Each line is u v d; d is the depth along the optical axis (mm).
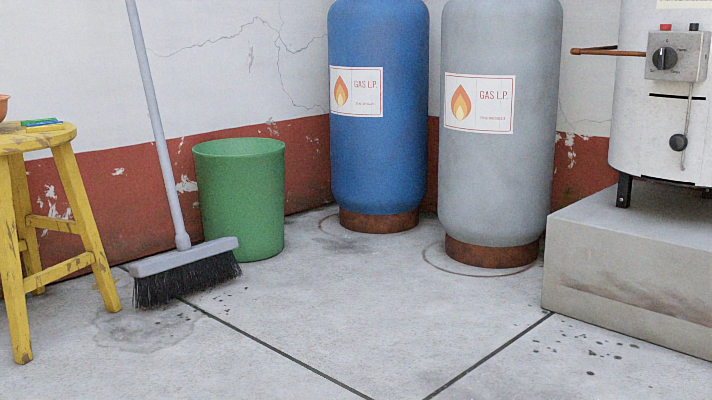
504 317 1411
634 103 1292
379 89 1822
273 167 1712
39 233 1573
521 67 1521
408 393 1132
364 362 1237
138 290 1452
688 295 1213
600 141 1725
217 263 1566
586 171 1770
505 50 1510
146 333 1360
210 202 1710
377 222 1954
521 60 1516
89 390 1150
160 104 1750
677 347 1247
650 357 1233
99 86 1618
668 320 1249
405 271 1675
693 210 1409
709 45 1154
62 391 1147
